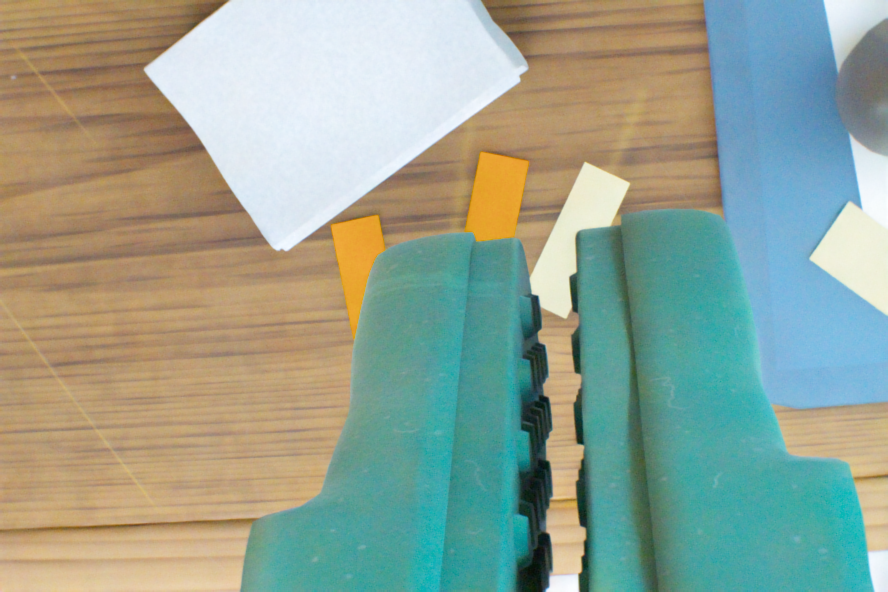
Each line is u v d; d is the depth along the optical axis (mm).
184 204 317
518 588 80
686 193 304
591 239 106
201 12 316
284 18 299
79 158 320
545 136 307
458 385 92
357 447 87
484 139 309
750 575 71
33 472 321
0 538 323
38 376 321
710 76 303
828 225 297
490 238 308
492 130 309
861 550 71
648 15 305
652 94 305
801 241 298
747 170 300
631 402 87
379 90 297
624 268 102
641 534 76
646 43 305
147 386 318
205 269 316
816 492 75
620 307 97
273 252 314
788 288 298
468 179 309
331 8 297
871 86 271
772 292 299
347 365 312
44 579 321
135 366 318
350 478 84
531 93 308
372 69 297
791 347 298
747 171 300
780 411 302
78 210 320
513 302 100
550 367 307
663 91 305
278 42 299
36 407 321
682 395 86
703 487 77
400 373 94
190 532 317
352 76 298
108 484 319
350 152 299
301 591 75
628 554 75
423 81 296
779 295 299
